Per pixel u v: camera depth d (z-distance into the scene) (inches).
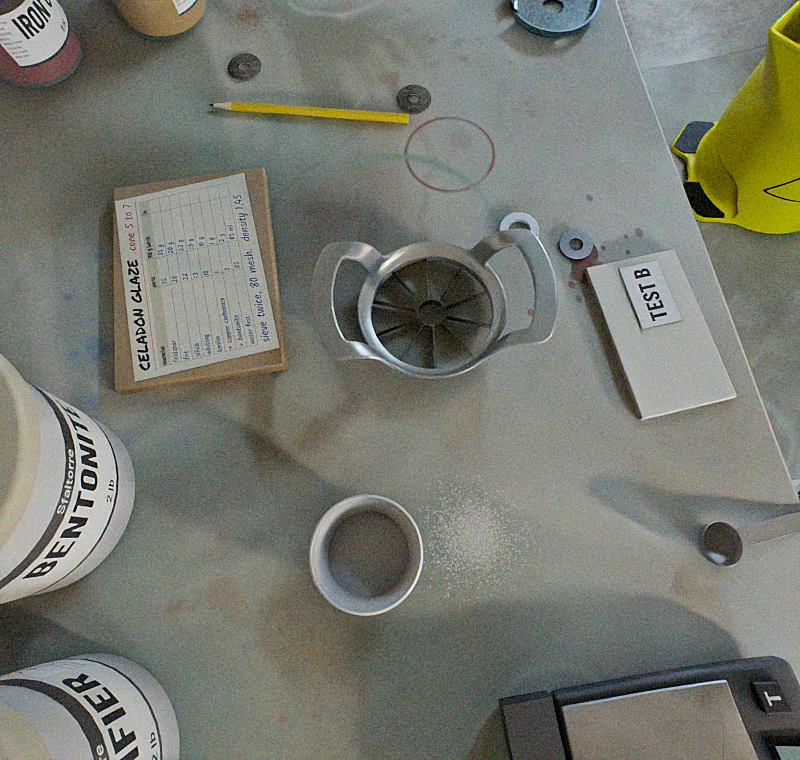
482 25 20.01
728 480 15.17
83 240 17.52
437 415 15.76
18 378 10.71
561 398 15.88
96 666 12.58
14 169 18.32
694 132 60.40
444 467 15.33
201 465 15.40
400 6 20.31
